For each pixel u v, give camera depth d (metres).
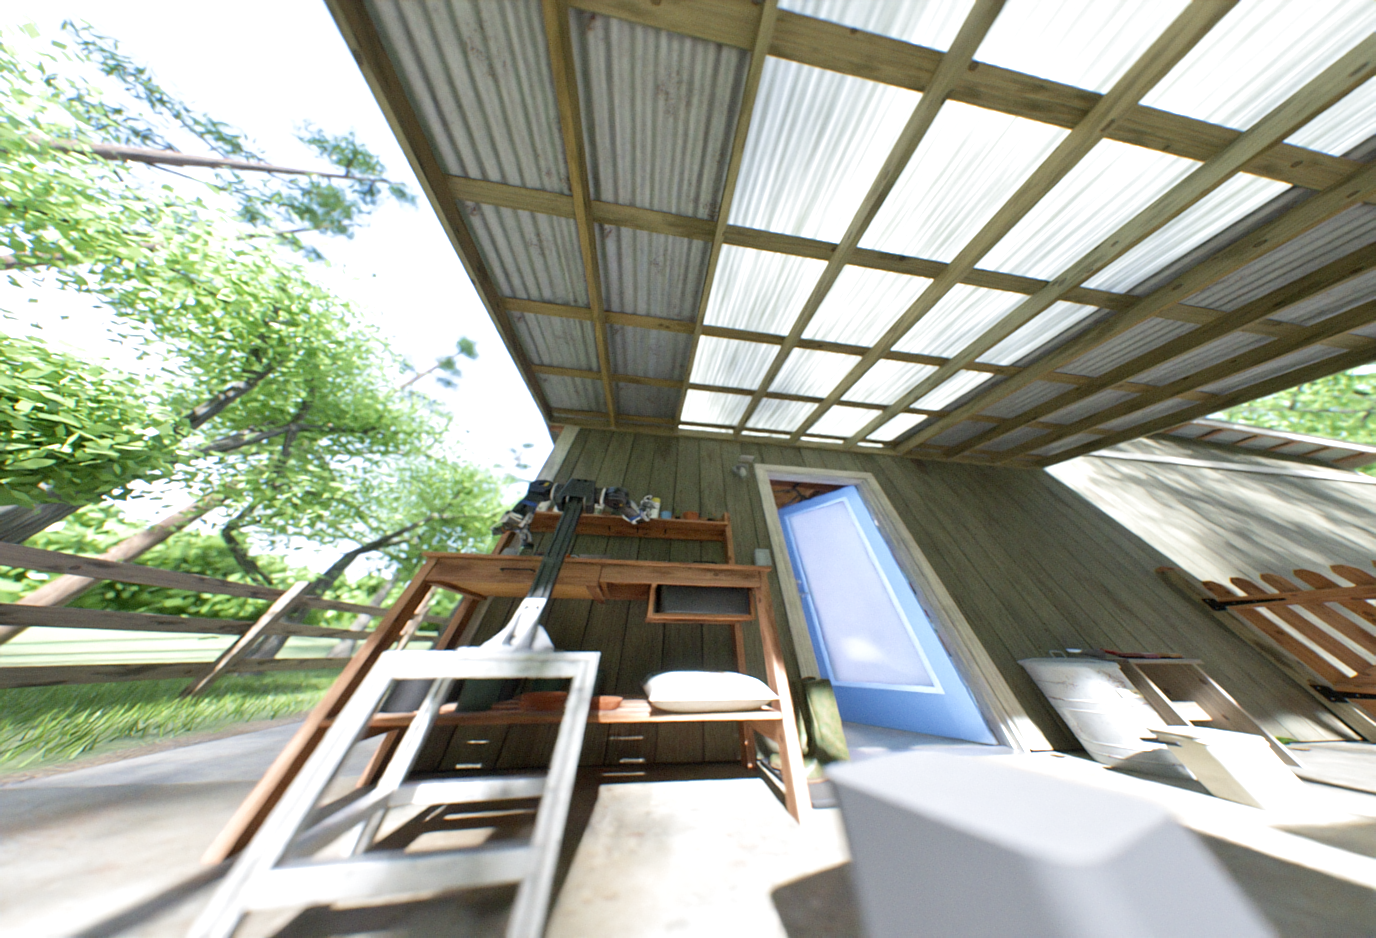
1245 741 0.976
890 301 1.684
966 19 0.848
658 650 1.496
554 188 1.257
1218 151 1.085
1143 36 0.889
